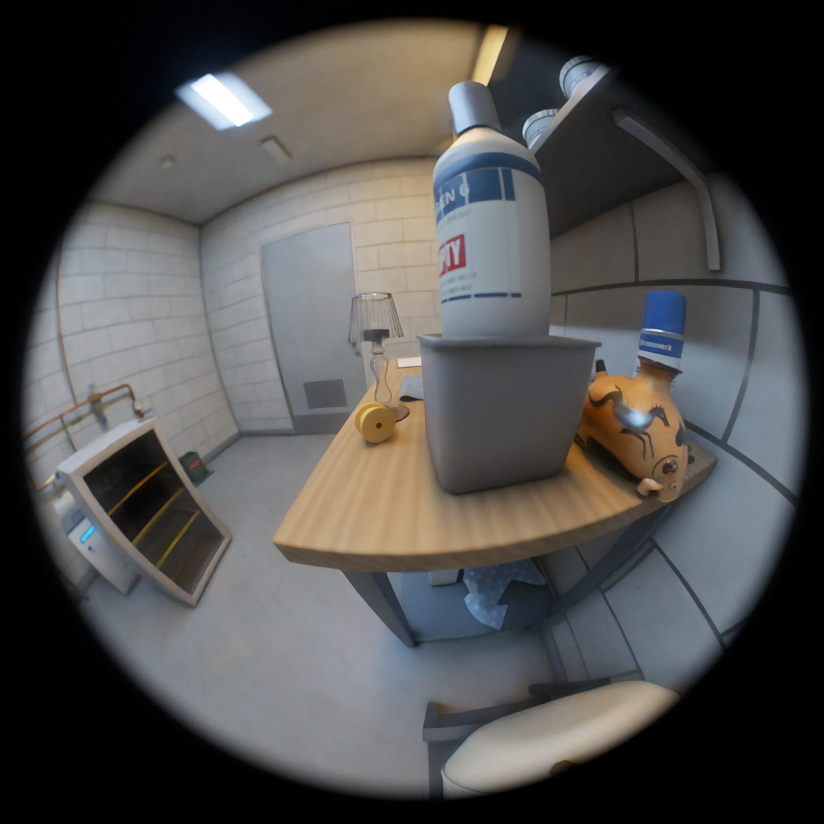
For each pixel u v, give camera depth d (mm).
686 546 129
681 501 163
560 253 410
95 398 443
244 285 1464
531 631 465
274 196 1125
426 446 240
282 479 1413
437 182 111
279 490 1296
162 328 1036
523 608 428
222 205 1000
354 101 426
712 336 111
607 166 109
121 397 696
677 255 125
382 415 244
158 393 1058
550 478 168
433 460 214
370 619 580
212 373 1708
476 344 110
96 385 468
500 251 108
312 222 1286
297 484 1366
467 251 119
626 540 227
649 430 110
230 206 1072
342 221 1306
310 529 135
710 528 97
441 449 152
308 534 130
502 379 124
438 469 171
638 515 122
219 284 1424
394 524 141
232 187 845
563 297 450
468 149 80
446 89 366
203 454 1536
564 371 124
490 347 115
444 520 142
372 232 1360
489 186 90
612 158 90
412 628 418
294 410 2011
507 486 167
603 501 129
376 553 119
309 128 568
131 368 776
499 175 84
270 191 1094
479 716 192
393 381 544
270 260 1399
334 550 120
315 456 1717
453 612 457
